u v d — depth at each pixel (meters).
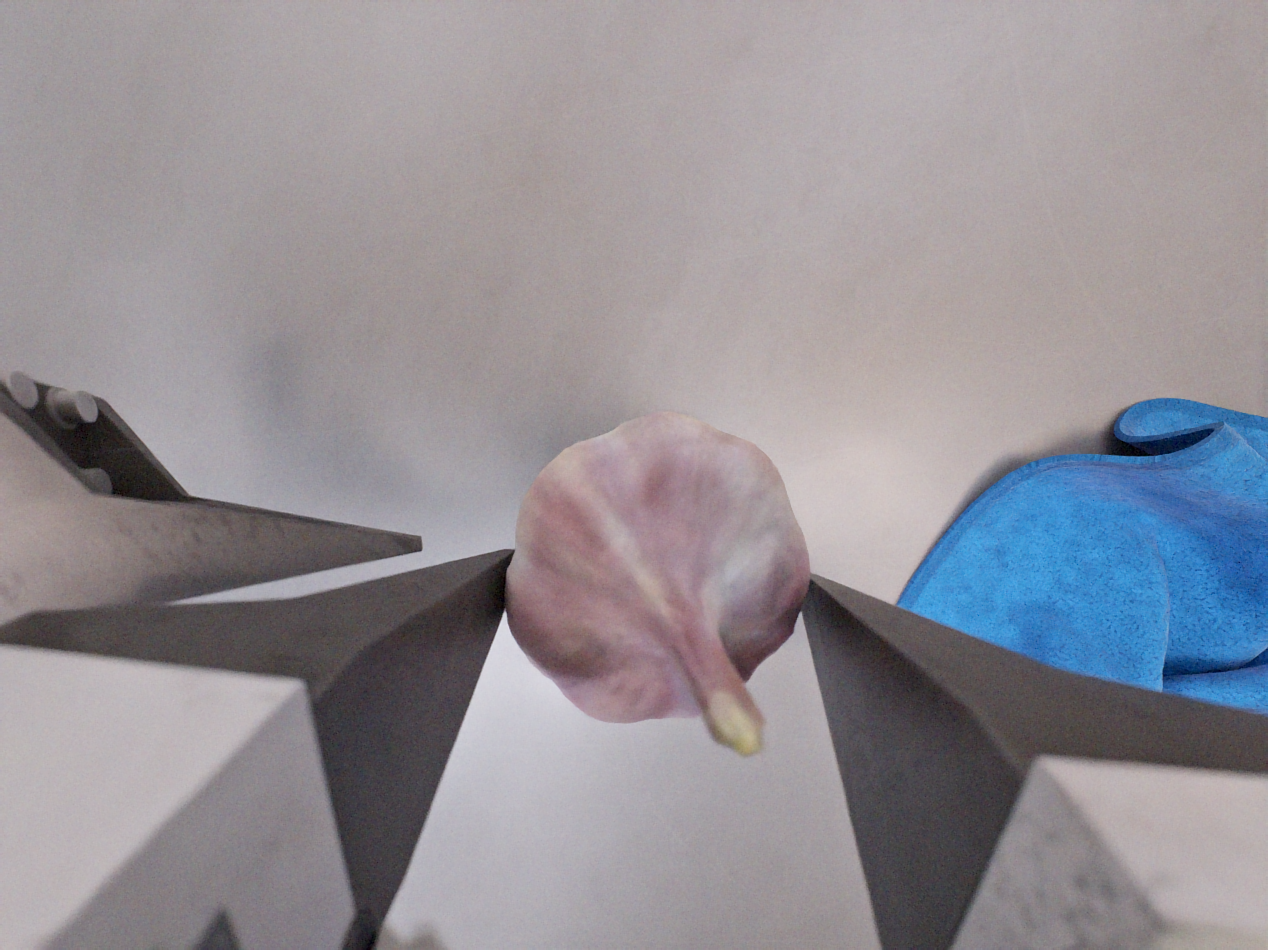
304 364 0.240
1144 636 0.160
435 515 0.232
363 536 0.088
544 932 0.235
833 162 0.193
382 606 0.062
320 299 0.236
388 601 0.064
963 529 0.187
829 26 0.190
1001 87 0.181
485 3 0.214
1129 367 0.179
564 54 0.209
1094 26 0.174
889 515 0.197
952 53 0.183
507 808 0.234
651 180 0.205
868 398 0.195
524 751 0.231
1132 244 0.176
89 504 0.068
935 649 0.060
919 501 0.194
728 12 0.196
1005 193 0.183
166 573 0.073
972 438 0.190
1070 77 0.177
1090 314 0.180
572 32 0.208
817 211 0.195
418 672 0.062
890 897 0.056
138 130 0.250
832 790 0.207
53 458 0.067
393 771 0.057
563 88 0.210
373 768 0.053
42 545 0.066
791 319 0.199
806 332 0.198
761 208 0.198
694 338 0.206
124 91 0.250
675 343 0.208
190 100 0.243
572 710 0.225
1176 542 0.170
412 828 0.063
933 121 0.186
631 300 0.210
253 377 0.246
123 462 0.090
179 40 0.242
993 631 0.188
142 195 0.252
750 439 0.204
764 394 0.202
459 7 0.216
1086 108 0.176
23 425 0.066
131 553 0.071
